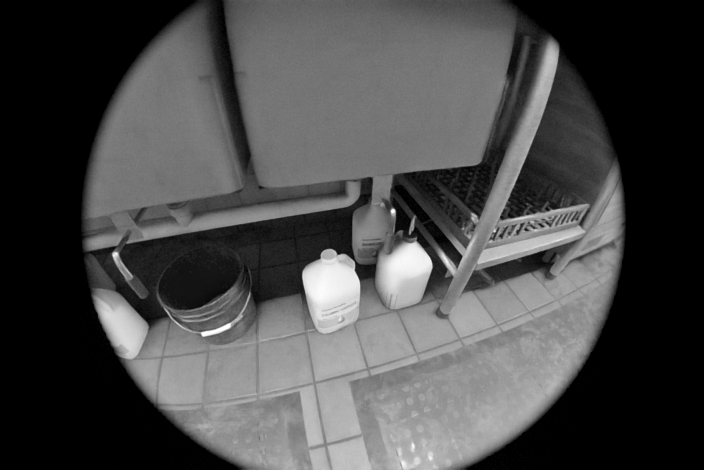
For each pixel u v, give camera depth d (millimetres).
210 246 737
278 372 654
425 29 307
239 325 700
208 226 640
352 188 693
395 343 732
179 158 326
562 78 736
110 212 337
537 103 363
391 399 596
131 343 622
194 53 258
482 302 848
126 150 294
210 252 750
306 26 272
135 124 279
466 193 891
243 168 412
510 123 1030
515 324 771
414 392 609
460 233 702
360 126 373
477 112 410
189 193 362
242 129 447
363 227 872
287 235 1128
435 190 915
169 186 345
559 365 631
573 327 740
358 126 372
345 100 343
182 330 735
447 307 751
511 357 680
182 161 330
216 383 616
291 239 1107
